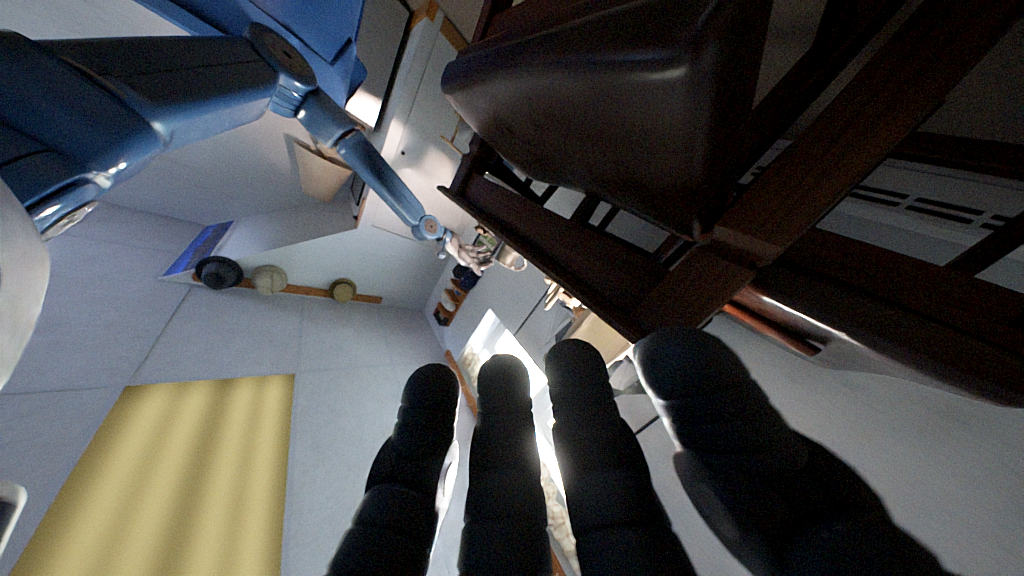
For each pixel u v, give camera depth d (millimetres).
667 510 911
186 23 496
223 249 1591
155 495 759
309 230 1769
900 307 246
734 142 181
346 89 863
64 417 778
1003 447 483
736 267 236
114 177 227
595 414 54
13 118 175
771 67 635
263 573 753
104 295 1133
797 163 214
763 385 776
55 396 803
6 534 184
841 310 272
